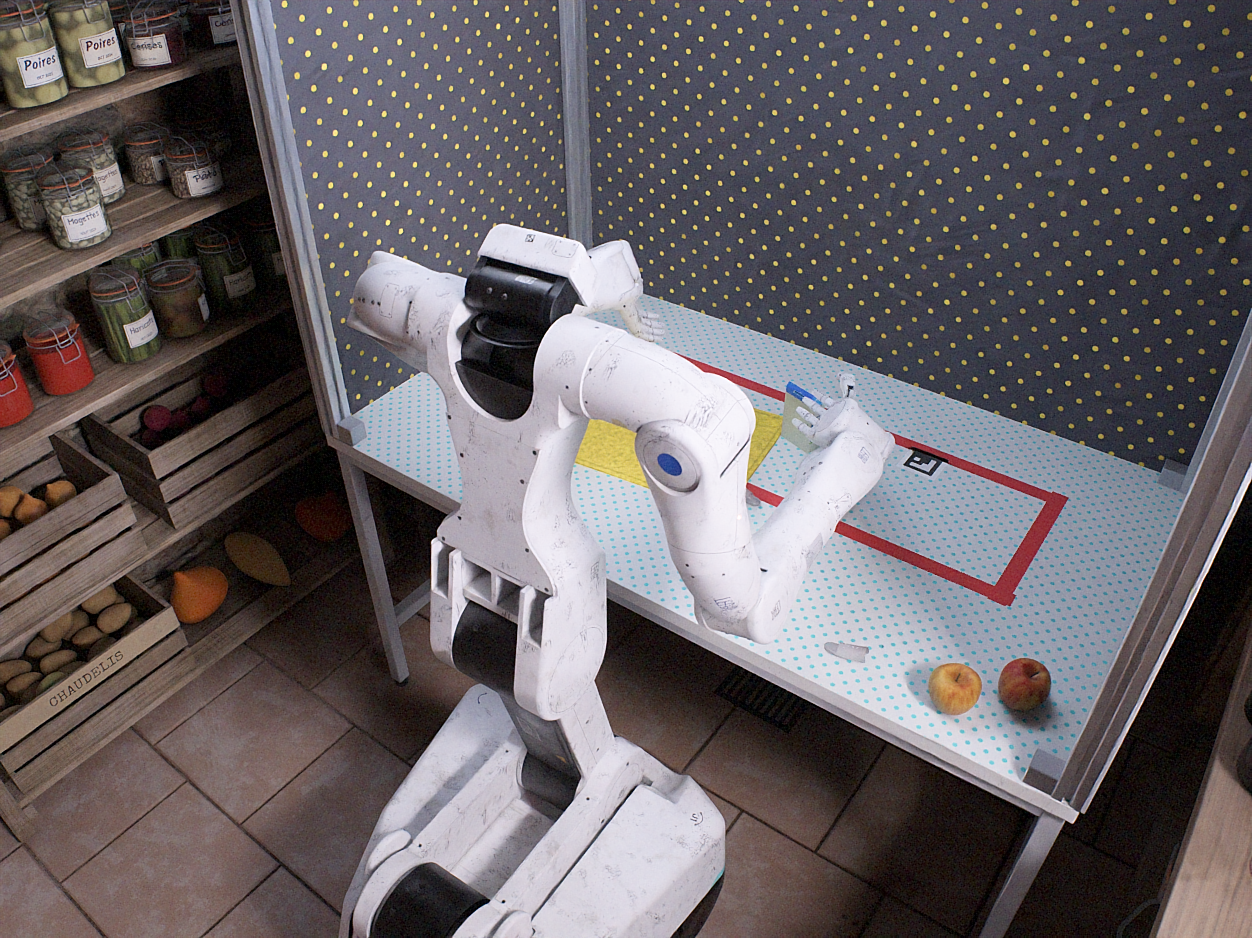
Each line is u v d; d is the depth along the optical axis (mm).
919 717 1336
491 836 1634
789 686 1445
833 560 1584
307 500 2540
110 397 1803
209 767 2135
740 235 2043
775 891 1903
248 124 2154
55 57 1523
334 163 1658
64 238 1677
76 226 1661
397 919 1398
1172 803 1870
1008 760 1277
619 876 1534
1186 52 1381
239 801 2067
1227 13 1320
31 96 1520
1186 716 2060
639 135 2063
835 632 1462
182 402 2289
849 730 2207
